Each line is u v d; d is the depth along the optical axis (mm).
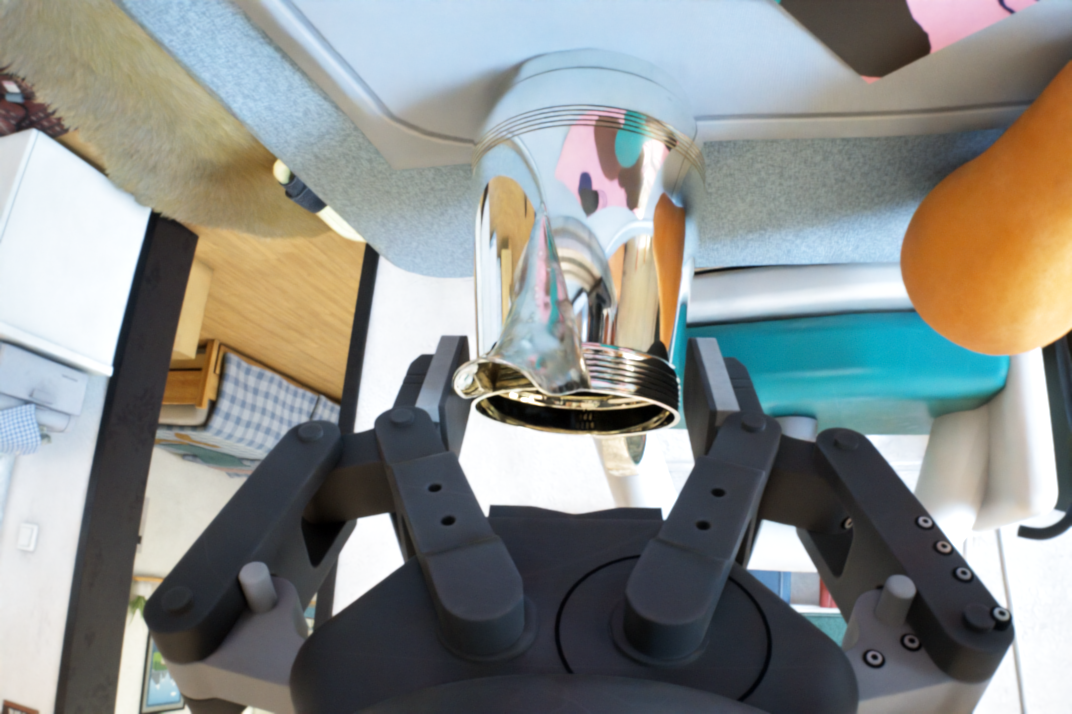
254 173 1901
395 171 273
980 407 332
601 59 197
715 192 271
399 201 295
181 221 2188
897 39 180
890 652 105
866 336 327
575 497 1575
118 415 2028
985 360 308
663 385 184
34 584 1918
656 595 98
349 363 1816
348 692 94
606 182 184
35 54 1385
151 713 4083
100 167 1946
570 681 67
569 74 193
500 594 99
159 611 104
